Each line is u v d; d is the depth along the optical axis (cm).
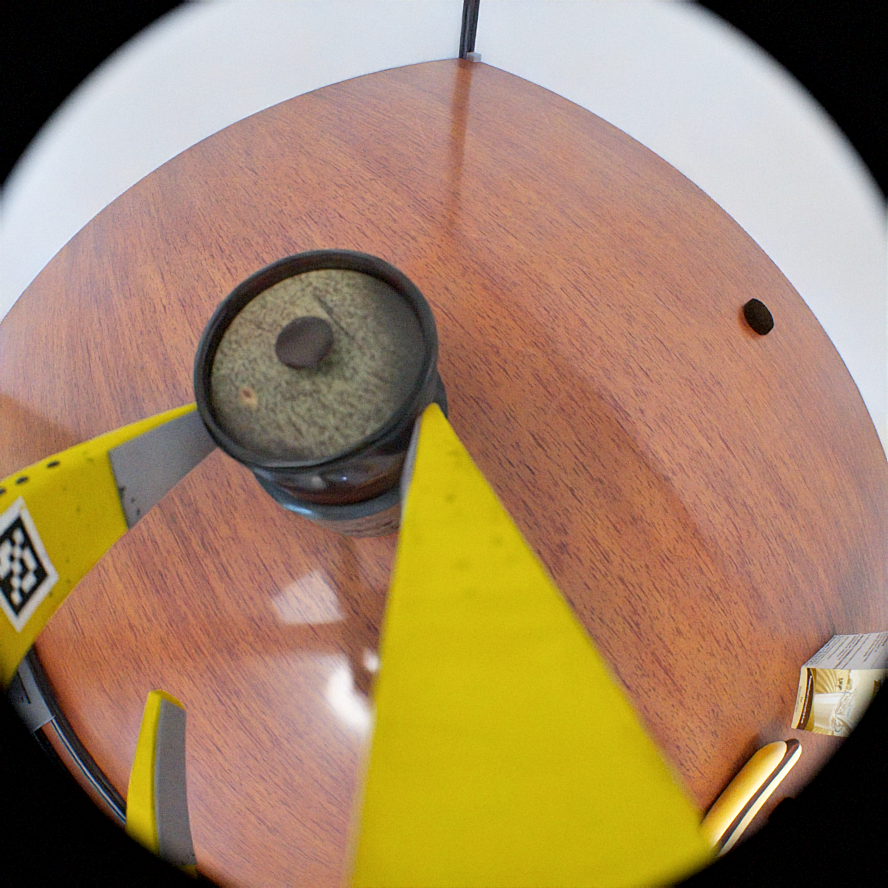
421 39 37.7
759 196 27.8
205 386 9.5
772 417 24.9
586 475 22.7
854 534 21.8
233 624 19.0
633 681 18.8
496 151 32.6
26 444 21.0
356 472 9.7
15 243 20.3
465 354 24.8
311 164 31.1
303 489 10.3
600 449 23.2
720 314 27.7
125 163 28.2
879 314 19.5
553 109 37.8
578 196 30.9
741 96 18.9
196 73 24.0
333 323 10.7
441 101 36.6
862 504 22.8
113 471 6.1
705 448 23.6
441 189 29.9
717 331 27.0
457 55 43.9
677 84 24.9
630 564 21.1
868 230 15.1
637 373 25.1
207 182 30.7
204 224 28.4
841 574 20.5
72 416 22.2
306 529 21.0
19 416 21.7
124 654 17.3
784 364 26.8
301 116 35.1
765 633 19.4
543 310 26.2
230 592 19.6
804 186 20.7
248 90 32.1
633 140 36.9
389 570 20.6
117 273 26.8
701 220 32.1
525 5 27.8
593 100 36.9
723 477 23.0
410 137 32.9
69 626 17.0
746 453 23.7
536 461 22.8
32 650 14.9
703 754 16.4
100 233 29.1
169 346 24.3
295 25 25.5
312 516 13.1
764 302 29.1
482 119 35.1
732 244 31.5
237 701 17.4
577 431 23.5
